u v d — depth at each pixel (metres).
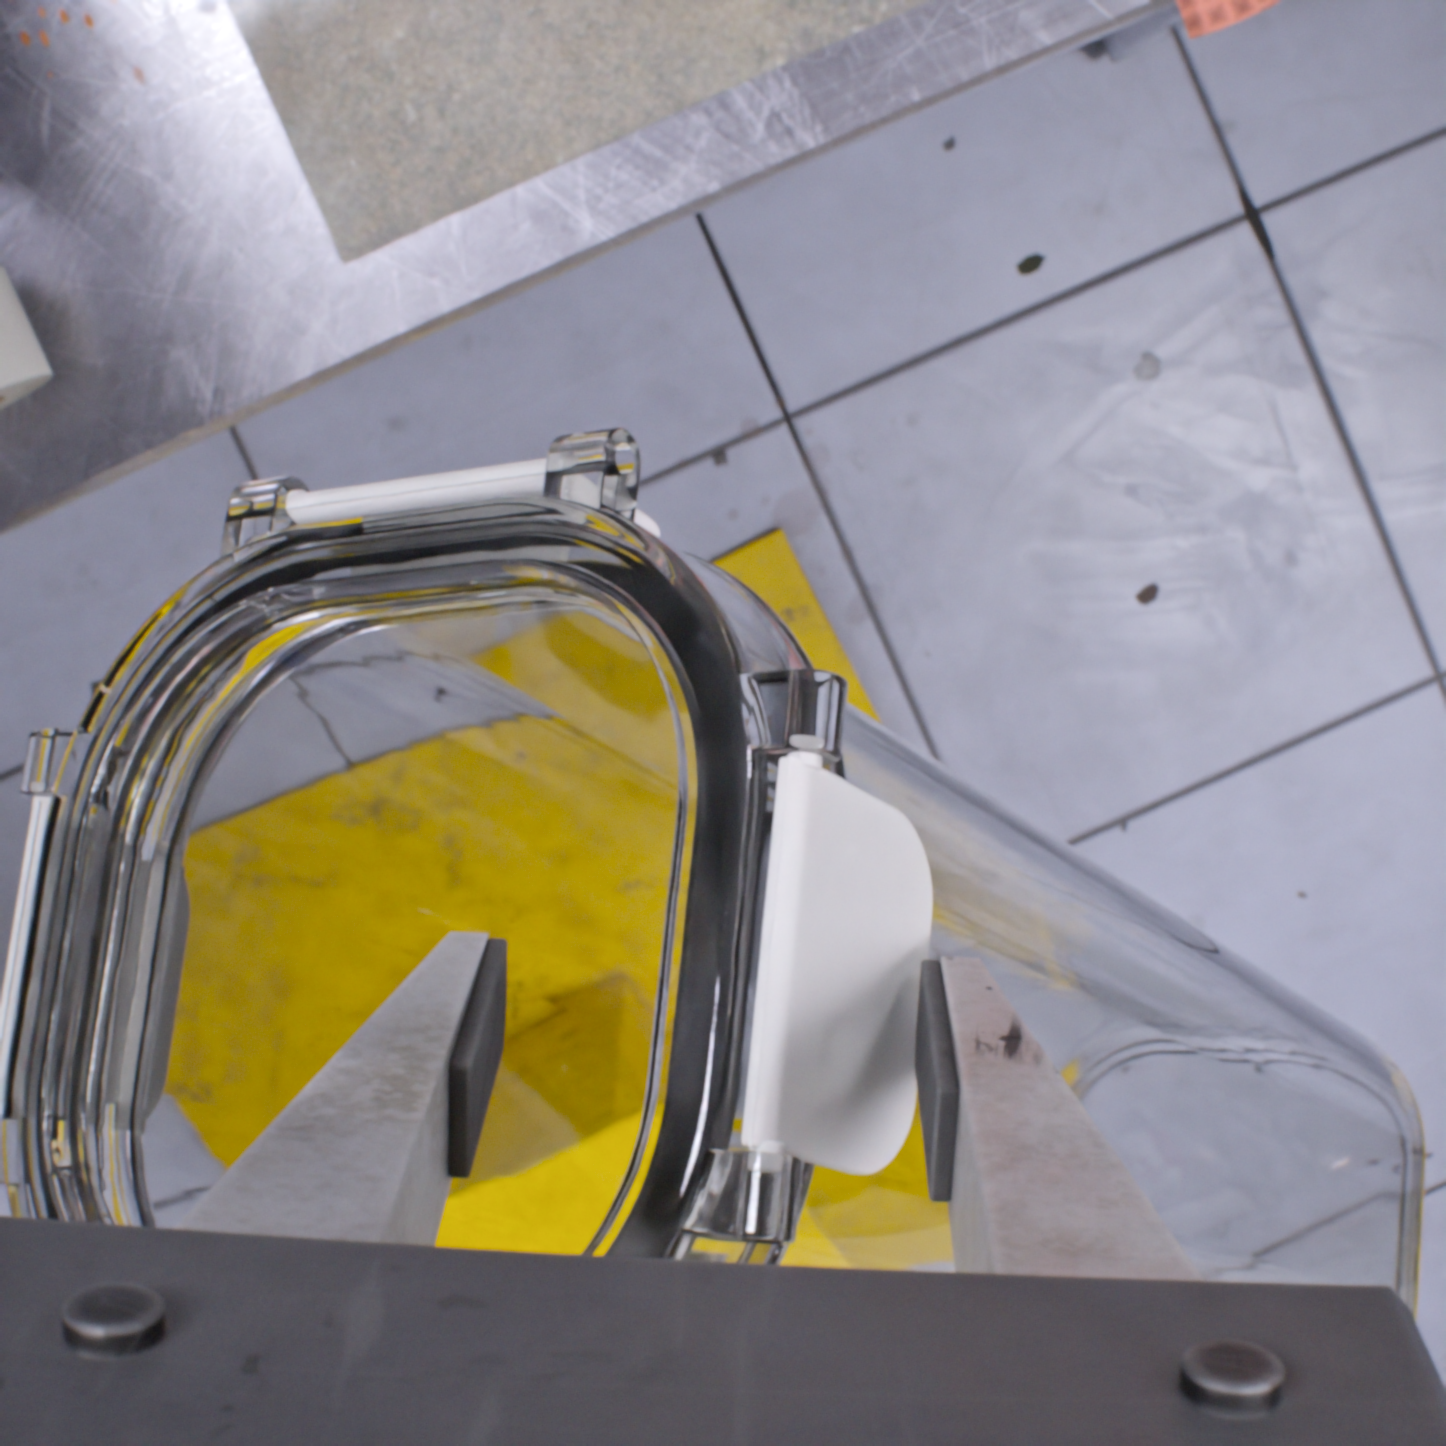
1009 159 1.631
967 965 0.255
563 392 1.646
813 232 1.635
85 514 1.649
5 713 1.667
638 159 0.794
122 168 0.790
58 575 1.654
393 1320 0.146
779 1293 0.152
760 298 1.640
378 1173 0.199
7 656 1.661
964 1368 0.144
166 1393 0.137
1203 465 1.663
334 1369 0.141
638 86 0.790
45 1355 0.140
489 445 1.650
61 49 0.784
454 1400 0.138
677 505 1.658
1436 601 1.680
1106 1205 0.199
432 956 0.250
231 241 0.795
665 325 1.641
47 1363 0.139
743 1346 0.146
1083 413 1.656
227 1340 0.143
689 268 1.636
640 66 0.789
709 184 0.796
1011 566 1.669
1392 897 1.709
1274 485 1.666
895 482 1.660
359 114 0.789
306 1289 0.149
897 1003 0.257
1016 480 1.661
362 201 0.793
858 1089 0.249
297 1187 0.196
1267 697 1.686
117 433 0.803
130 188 0.791
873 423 1.654
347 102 0.788
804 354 1.646
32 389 0.785
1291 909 1.708
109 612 1.659
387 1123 0.209
